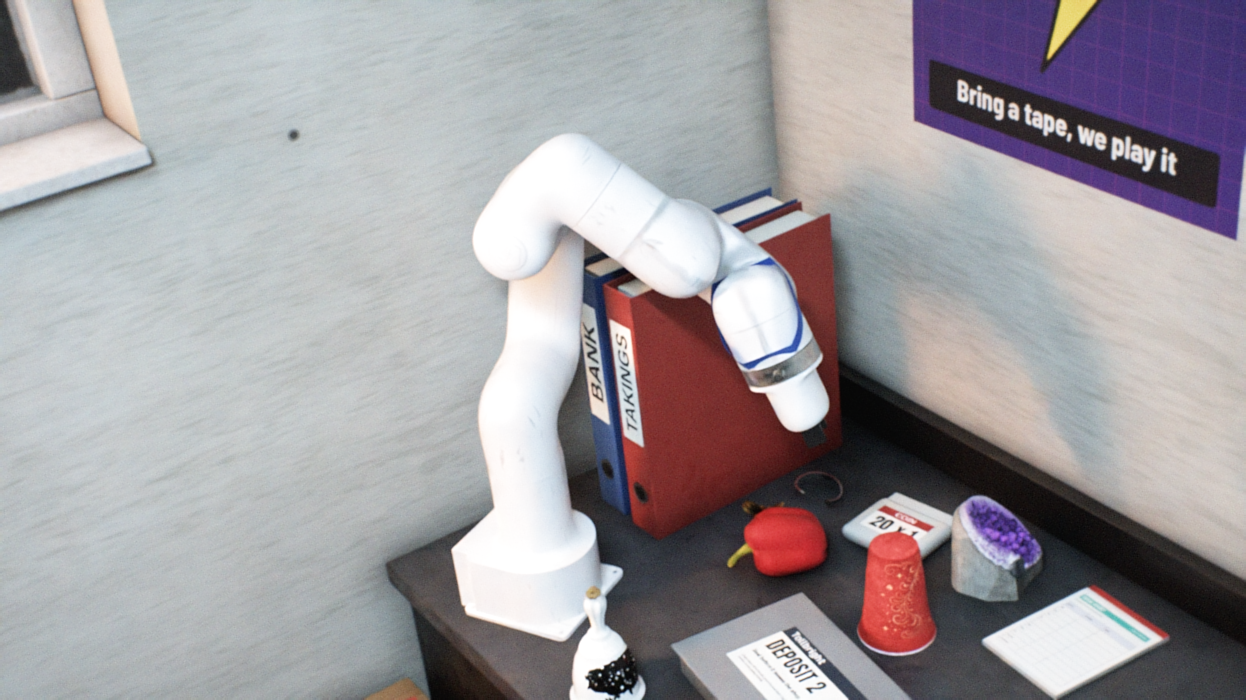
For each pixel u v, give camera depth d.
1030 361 1.816
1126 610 1.728
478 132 1.814
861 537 1.868
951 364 1.933
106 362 1.670
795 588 1.825
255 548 1.851
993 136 1.733
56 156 1.592
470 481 1.987
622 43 1.877
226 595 1.853
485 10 1.763
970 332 1.883
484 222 1.599
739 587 1.836
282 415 1.807
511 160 1.851
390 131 1.753
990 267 1.814
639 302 1.778
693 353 1.852
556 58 1.835
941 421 1.972
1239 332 1.558
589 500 2.012
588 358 1.900
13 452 1.651
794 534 1.805
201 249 1.682
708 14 1.929
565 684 1.727
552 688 1.724
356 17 1.684
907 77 1.812
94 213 1.607
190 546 1.803
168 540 1.785
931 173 1.838
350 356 1.828
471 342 1.912
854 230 1.993
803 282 1.916
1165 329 1.634
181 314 1.697
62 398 1.658
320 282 1.773
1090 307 1.709
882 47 1.828
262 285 1.736
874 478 1.990
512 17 1.785
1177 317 1.615
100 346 1.660
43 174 1.555
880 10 1.809
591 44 1.854
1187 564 1.698
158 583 1.798
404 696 1.999
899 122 1.851
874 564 1.684
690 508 1.939
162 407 1.723
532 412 1.703
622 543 1.929
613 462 1.948
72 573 1.736
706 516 1.958
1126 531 1.755
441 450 1.945
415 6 1.716
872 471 2.003
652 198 1.570
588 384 1.925
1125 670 1.660
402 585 1.920
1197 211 1.545
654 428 1.858
